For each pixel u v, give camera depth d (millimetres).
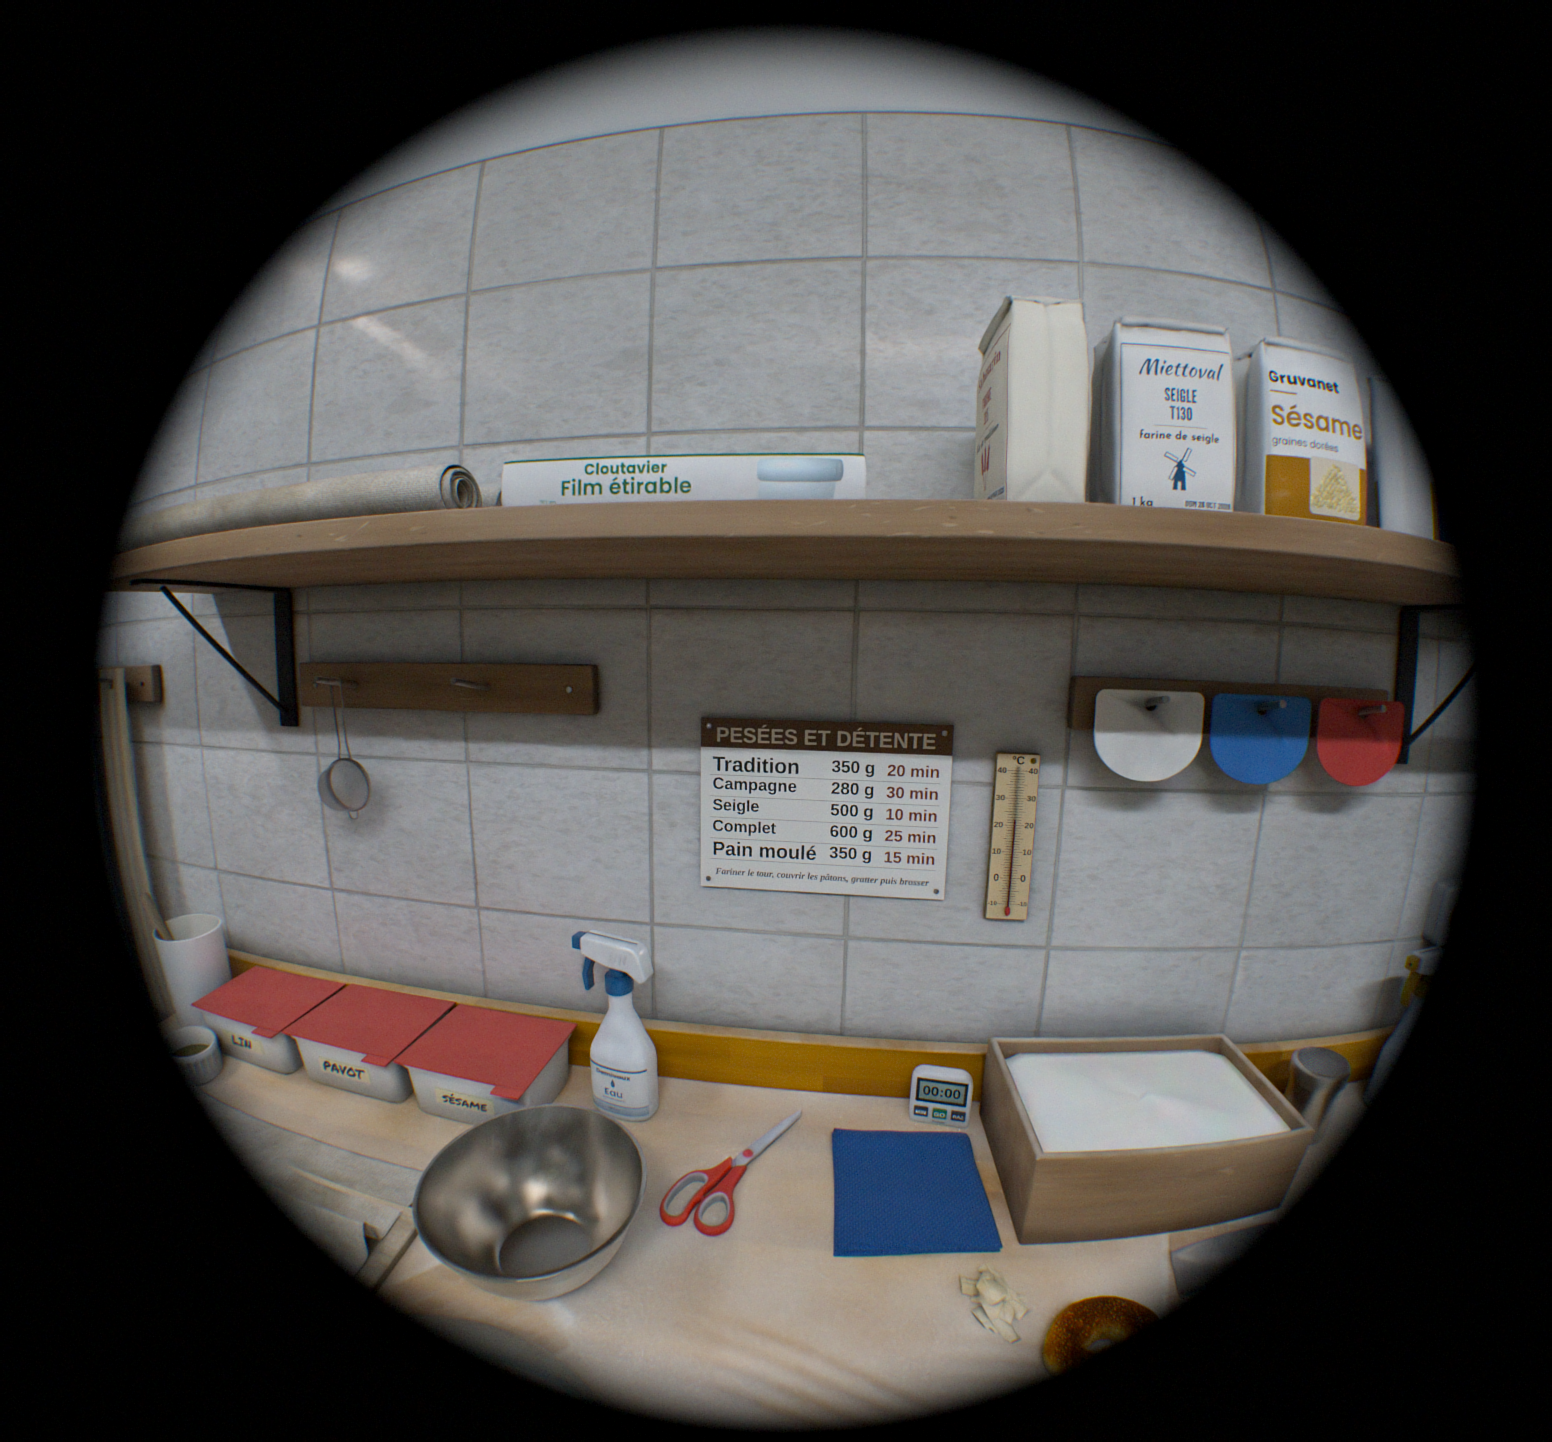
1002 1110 612
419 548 481
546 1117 579
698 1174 597
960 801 708
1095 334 627
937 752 698
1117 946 710
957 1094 672
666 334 677
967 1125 675
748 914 754
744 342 670
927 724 695
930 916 730
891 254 640
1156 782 681
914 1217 550
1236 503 529
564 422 702
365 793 794
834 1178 603
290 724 786
